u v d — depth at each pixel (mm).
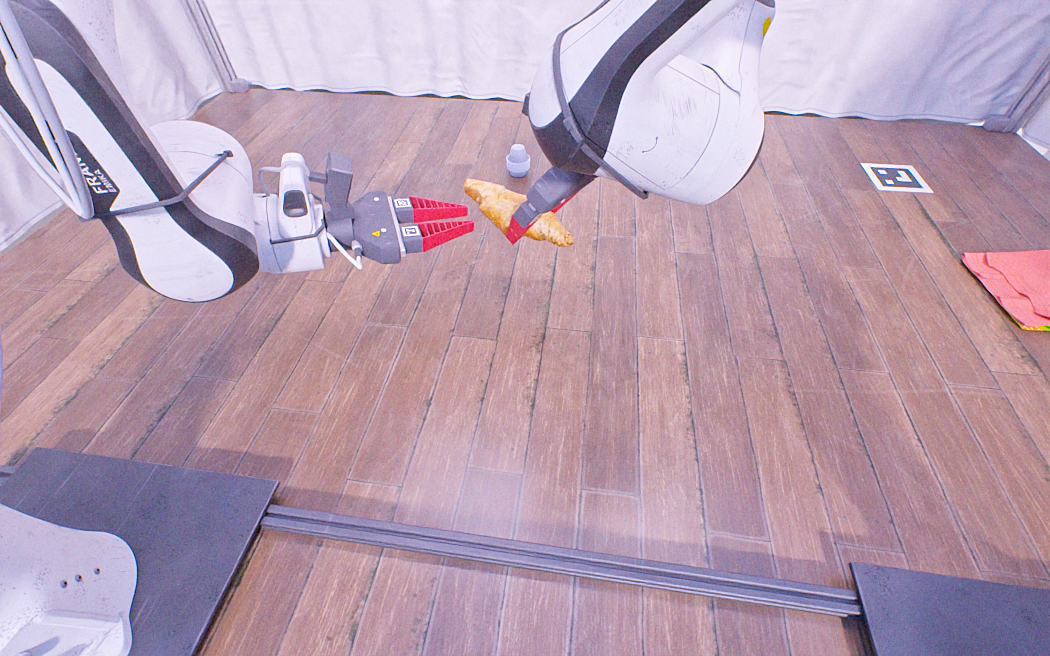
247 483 511
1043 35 965
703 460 551
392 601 458
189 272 399
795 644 431
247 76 1278
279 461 556
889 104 1086
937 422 580
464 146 1051
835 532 496
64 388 629
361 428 584
